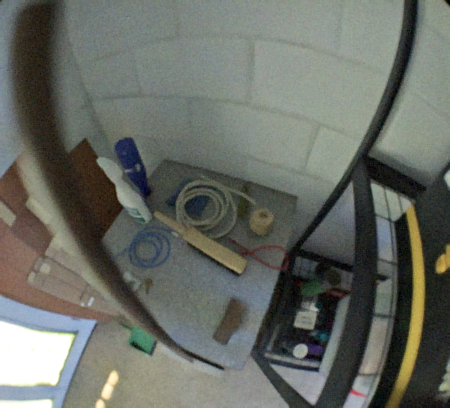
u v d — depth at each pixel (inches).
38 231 22.23
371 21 5.59
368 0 3.91
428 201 6.49
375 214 11.07
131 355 38.81
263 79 15.35
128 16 11.58
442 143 8.82
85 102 25.19
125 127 29.26
